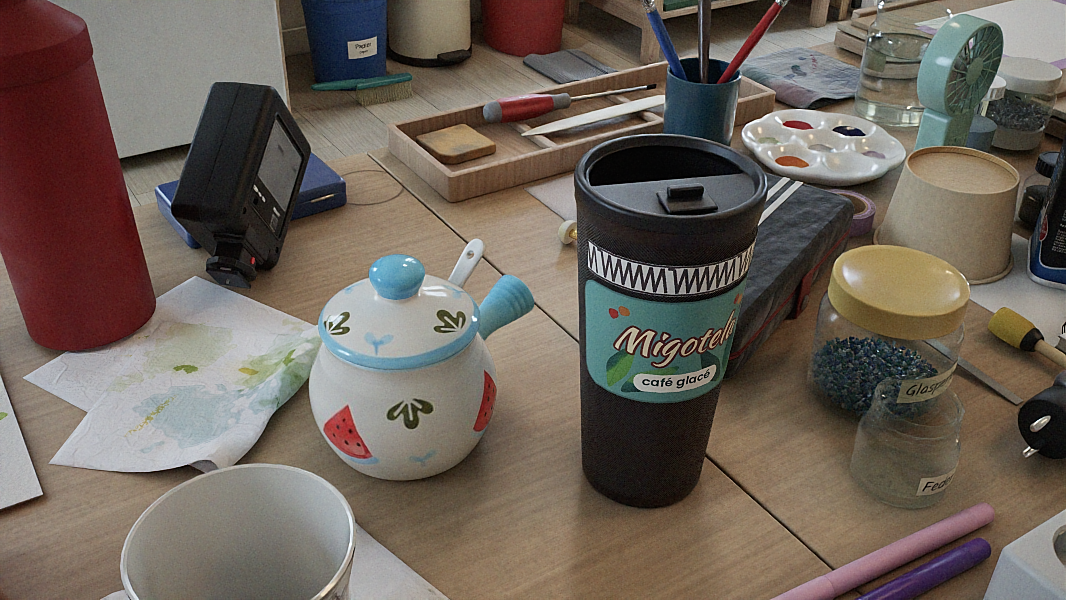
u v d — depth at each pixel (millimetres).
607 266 453
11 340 642
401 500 534
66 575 488
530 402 602
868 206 778
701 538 515
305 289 697
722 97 794
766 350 648
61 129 565
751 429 585
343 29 2780
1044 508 537
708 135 810
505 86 2937
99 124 587
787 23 3438
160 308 674
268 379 597
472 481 546
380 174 840
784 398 609
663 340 464
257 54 2476
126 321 636
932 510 534
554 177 841
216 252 667
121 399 593
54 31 550
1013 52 1008
